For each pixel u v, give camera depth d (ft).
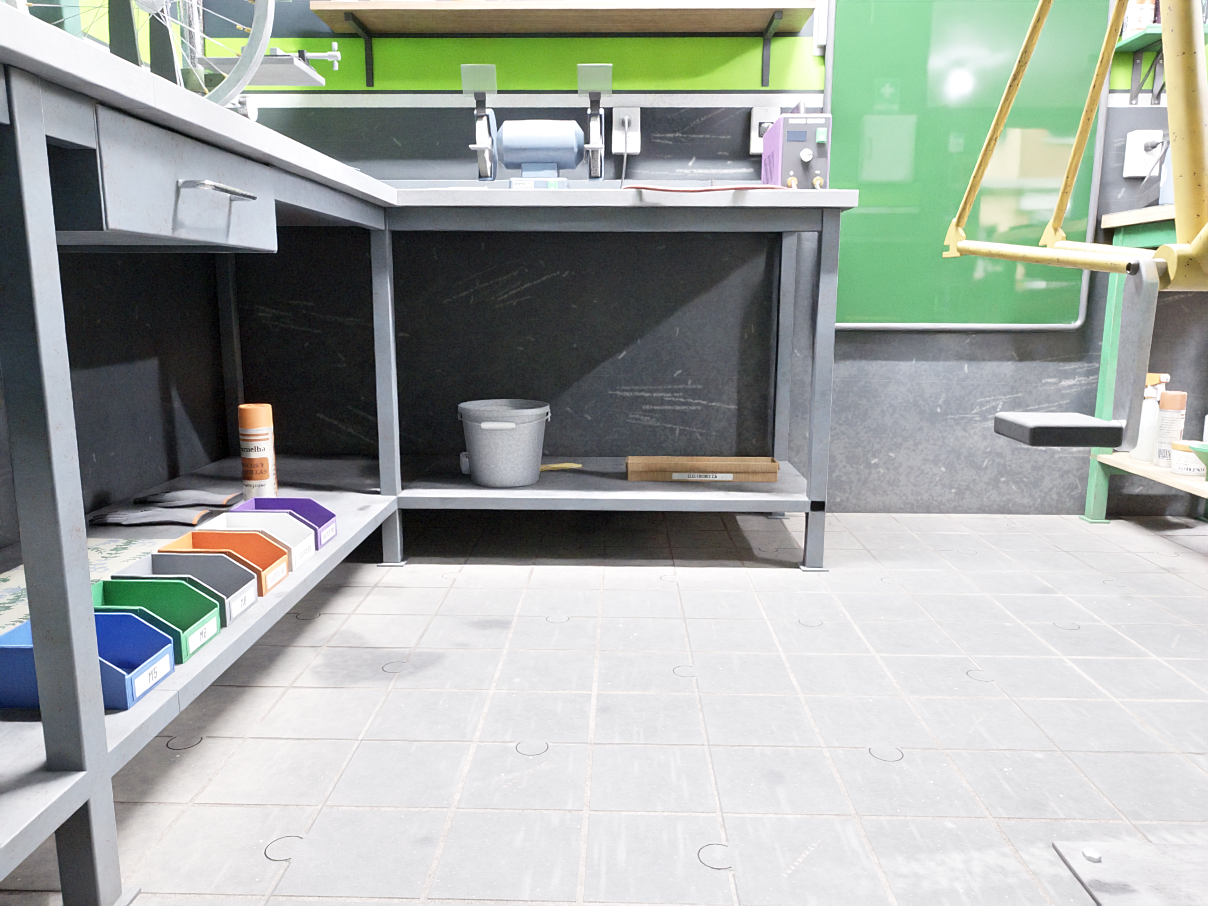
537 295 8.199
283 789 3.704
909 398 8.285
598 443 8.432
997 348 8.183
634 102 7.878
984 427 8.316
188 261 7.710
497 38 7.811
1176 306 8.077
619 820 3.495
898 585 6.364
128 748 3.046
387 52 7.853
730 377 8.290
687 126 7.903
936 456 8.376
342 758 3.954
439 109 7.928
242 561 4.398
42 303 2.574
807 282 8.119
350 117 7.959
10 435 2.615
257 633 4.124
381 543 7.381
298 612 5.770
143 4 4.407
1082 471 8.367
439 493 6.767
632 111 7.764
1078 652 5.174
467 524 8.008
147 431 7.066
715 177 7.975
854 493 8.458
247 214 3.990
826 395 6.466
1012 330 8.031
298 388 8.408
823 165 6.633
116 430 6.632
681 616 5.739
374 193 5.659
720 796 3.666
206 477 7.321
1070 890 3.094
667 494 6.768
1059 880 3.147
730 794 3.681
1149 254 3.057
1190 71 2.631
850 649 5.203
